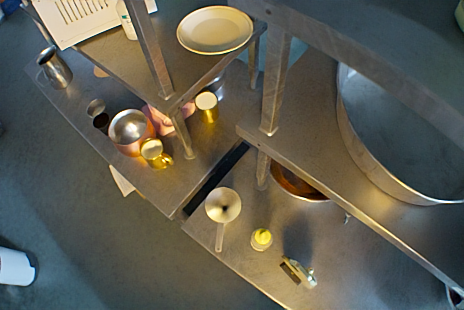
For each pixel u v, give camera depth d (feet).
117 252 5.700
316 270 2.840
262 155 2.474
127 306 5.228
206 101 3.364
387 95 2.194
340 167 1.965
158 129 3.572
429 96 0.822
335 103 2.176
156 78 2.112
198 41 2.572
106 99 3.819
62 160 6.626
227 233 3.046
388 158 1.970
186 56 2.509
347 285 2.748
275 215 3.103
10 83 7.960
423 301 2.567
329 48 0.998
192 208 5.310
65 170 6.510
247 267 2.893
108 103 3.789
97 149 3.508
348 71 2.194
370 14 0.956
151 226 5.919
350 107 2.153
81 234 5.862
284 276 2.835
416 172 1.914
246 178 3.284
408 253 1.771
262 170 2.752
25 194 6.281
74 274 5.488
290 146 2.043
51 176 6.459
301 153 2.019
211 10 2.692
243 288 5.356
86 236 5.844
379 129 2.068
